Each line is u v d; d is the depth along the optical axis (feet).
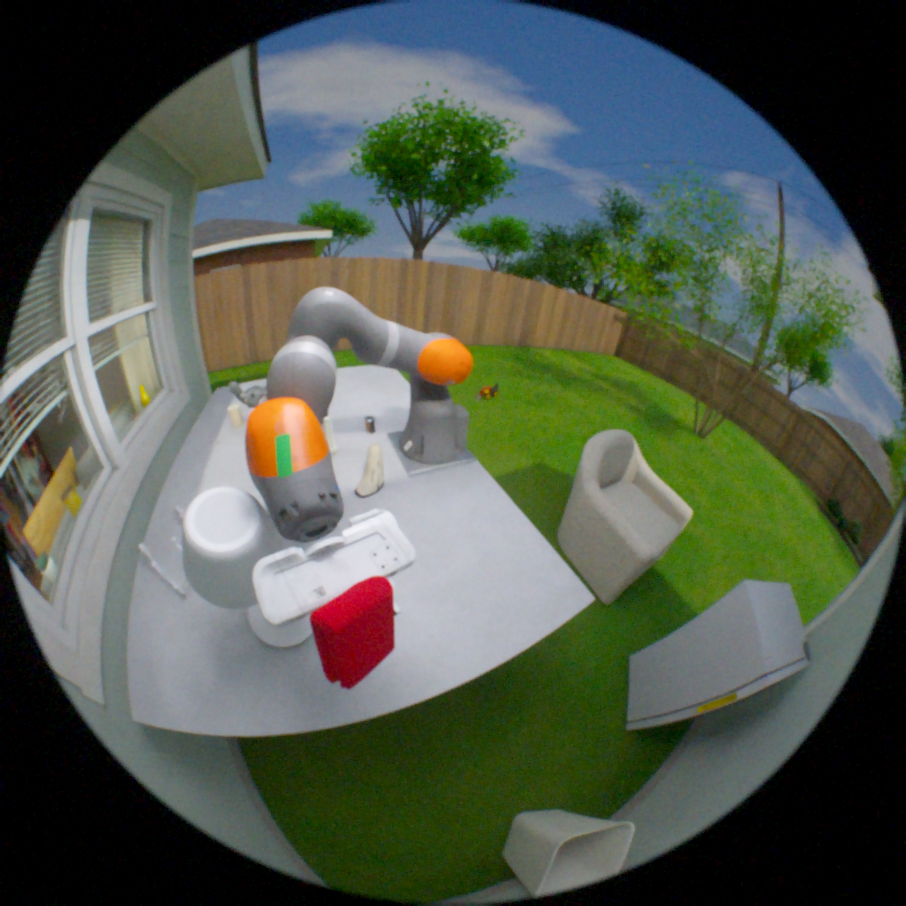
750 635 1.250
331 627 0.590
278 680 1.152
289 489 0.912
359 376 5.447
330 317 1.713
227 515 0.958
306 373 1.332
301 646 1.414
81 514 0.829
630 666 3.153
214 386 10.025
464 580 2.101
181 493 2.193
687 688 1.704
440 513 2.691
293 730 0.889
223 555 0.824
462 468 3.330
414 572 2.109
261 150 2.354
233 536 0.906
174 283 2.680
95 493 1.130
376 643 0.752
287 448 0.975
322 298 1.620
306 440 1.047
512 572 2.204
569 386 14.851
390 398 4.704
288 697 1.076
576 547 5.031
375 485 2.784
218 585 0.831
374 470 2.735
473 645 1.644
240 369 12.059
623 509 4.719
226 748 1.117
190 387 3.953
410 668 1.453
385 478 3.009
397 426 3.953
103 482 1.307
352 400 4.495
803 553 4.504
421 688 1.342
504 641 1.681
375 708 1.174
